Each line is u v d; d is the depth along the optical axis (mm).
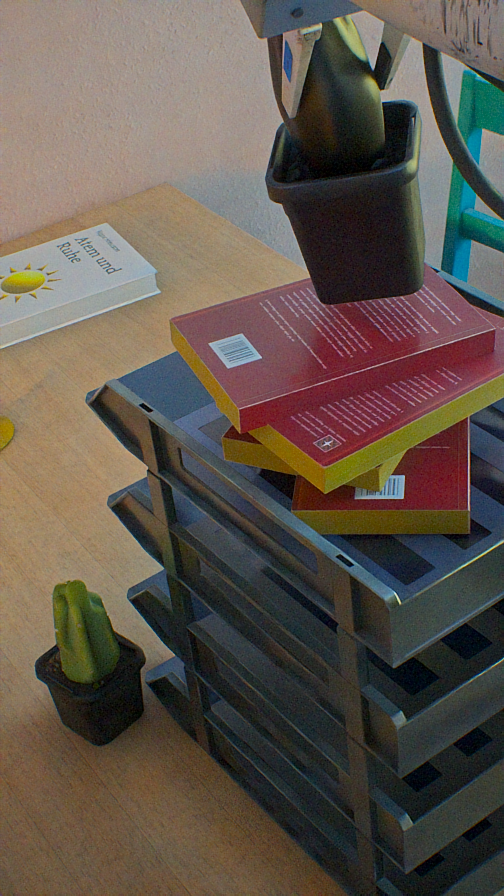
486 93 1889
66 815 1081
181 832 1057
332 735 995
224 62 1974
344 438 837
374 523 871
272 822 1057
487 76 519
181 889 1015
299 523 820
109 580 1301
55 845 1058
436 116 511
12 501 1412
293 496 884
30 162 1873
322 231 850
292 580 851
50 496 1412
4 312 1660
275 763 1101
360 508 867
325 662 859
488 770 904
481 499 896
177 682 1117
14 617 1271
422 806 936
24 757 1133
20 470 1453
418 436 858
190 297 1706
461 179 1968
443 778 954
